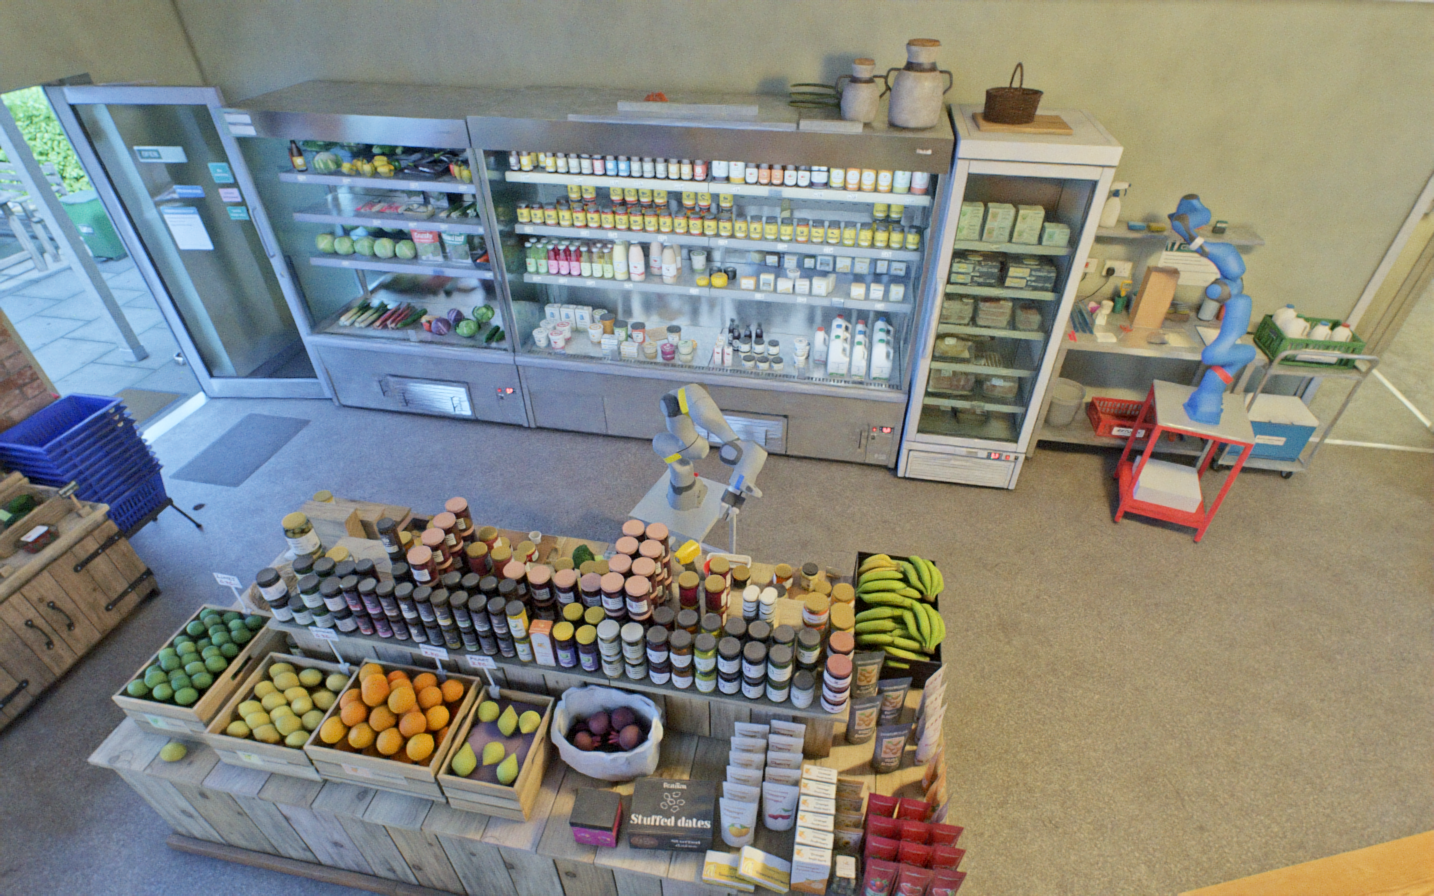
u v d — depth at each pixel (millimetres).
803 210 4295
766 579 2998
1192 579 3830
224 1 4365
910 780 2309
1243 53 3620
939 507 4287
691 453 3181
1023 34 3736
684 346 4445
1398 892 1723
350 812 2223
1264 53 3606
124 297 6535
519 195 4317
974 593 3753
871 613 2571
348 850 2498
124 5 4141
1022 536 4091
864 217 4255
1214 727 3142
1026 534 4104
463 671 2456
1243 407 3847
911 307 4236
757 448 2630
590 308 4766
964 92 3944
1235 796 2899
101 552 3368
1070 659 3424
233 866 2681
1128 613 3646
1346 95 3649
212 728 2272
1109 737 3103
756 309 4744
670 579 2468
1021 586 3791
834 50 3935
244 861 2661
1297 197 3961
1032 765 3002
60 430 3596
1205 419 3730
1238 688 3298
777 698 2177
